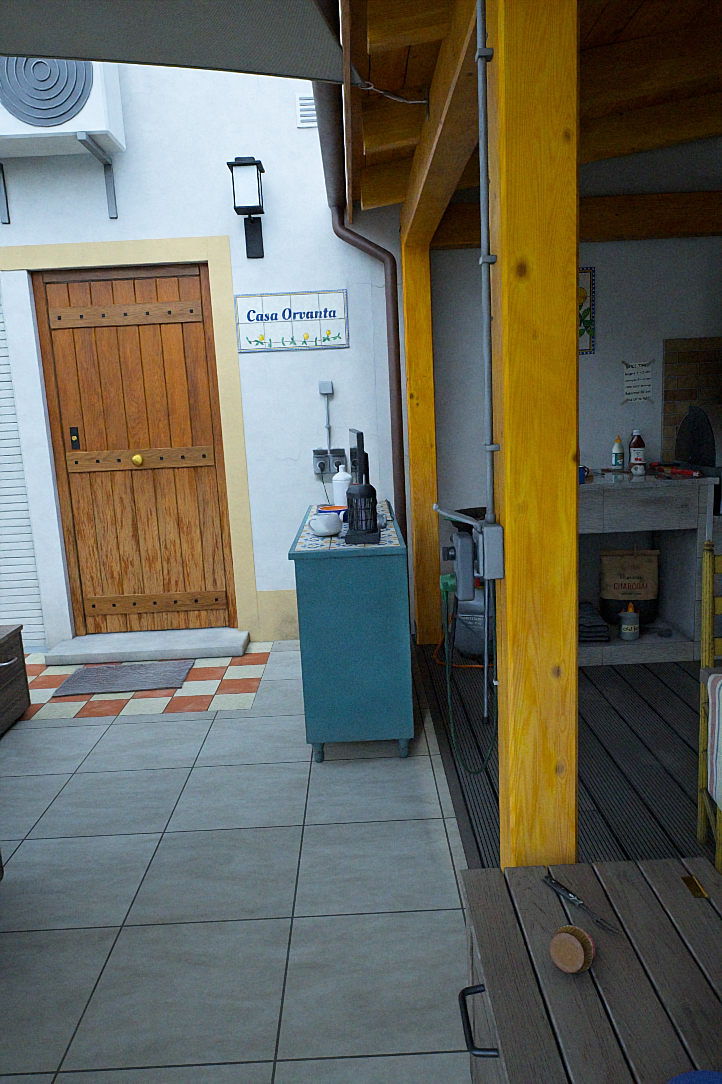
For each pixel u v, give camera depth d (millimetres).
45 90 3550
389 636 2784
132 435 4284
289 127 3933
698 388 4175
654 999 1120
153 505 4357
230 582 4429
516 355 1408
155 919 2048
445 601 1562
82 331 4178
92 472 4319
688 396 4177
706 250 4066
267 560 4348
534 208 1362
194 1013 1722
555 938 1180
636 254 4066
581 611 4042
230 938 1960
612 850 2253
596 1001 1122
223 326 4105
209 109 3913
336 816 2514
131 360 4209
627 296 4105
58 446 4274
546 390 1420
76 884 2219
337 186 3536
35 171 3957
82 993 1798
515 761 1556
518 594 1491
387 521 3290
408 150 3348
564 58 1317
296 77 2248
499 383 1465
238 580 4362
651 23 2536
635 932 1260
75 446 4285
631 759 2804
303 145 3949
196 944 1944
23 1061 1616
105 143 3728
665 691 3412
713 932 1251
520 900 1355
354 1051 1600
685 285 4098
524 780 1564
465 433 4229
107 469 4307
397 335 3961
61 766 2974
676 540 3903
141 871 2266
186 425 4277
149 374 4224
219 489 4329
